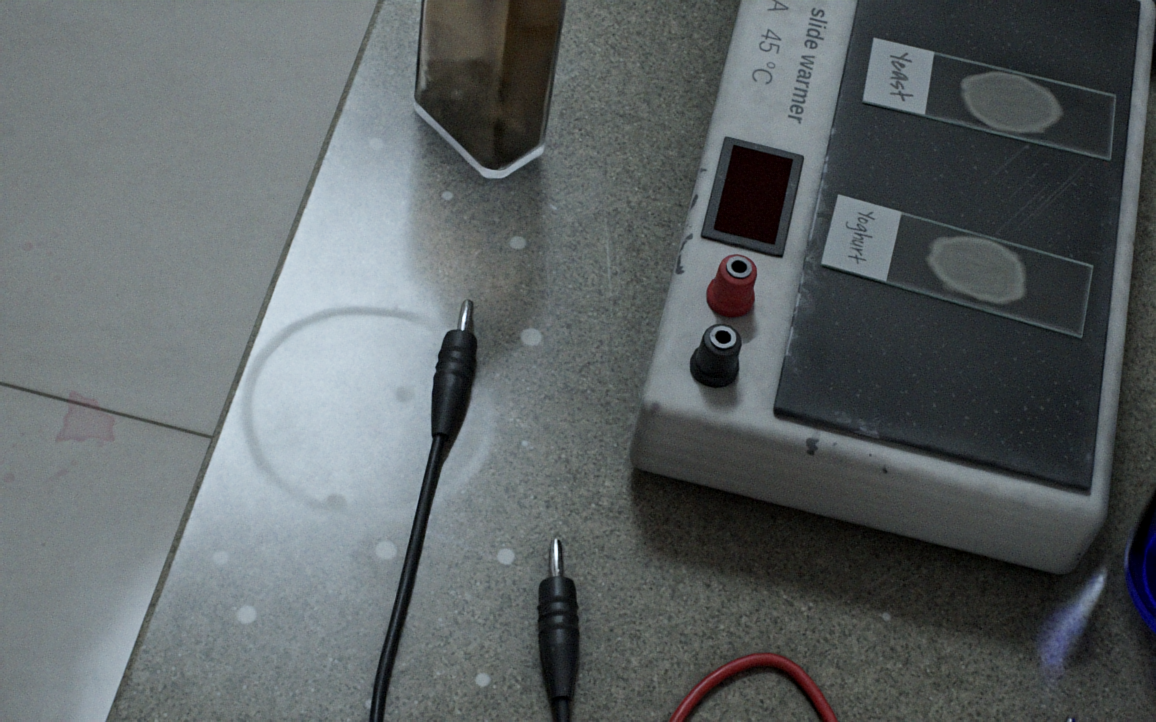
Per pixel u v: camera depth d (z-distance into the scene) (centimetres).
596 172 66.6
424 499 59.2
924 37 65.4
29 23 176.4
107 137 170.9
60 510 152.7
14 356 159.1
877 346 59.0
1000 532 58.7
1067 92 64.9
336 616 57.5
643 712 57.0
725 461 58.8
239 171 170.6
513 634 57.8
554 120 67.6
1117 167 63.5
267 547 58.4
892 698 58.1
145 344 160.9
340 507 59.3
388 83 67.6
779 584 59.6
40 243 164.8
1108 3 67.1
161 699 55.7
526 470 60.6
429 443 60.7
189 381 159.6
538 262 64.5
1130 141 64.5
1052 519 57.6
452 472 60.3
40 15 176.9
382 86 67.5
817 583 59.7
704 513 60.5
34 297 162.1
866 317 59.5
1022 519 57.9
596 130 67.5
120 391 158.5
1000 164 63.0
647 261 65.0
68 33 176.2
